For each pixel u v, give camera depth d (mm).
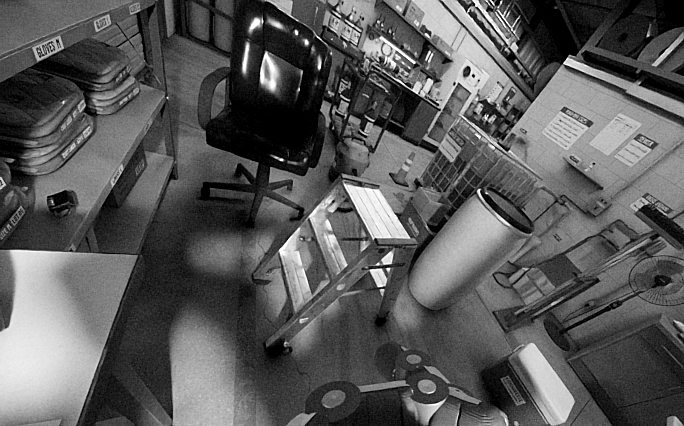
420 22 3838
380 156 3549
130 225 977
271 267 1174
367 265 849
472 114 5886
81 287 240
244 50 1214
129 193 1064
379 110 4318
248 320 1097
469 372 1588
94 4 594
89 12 557
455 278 1509
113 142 785
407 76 4633
